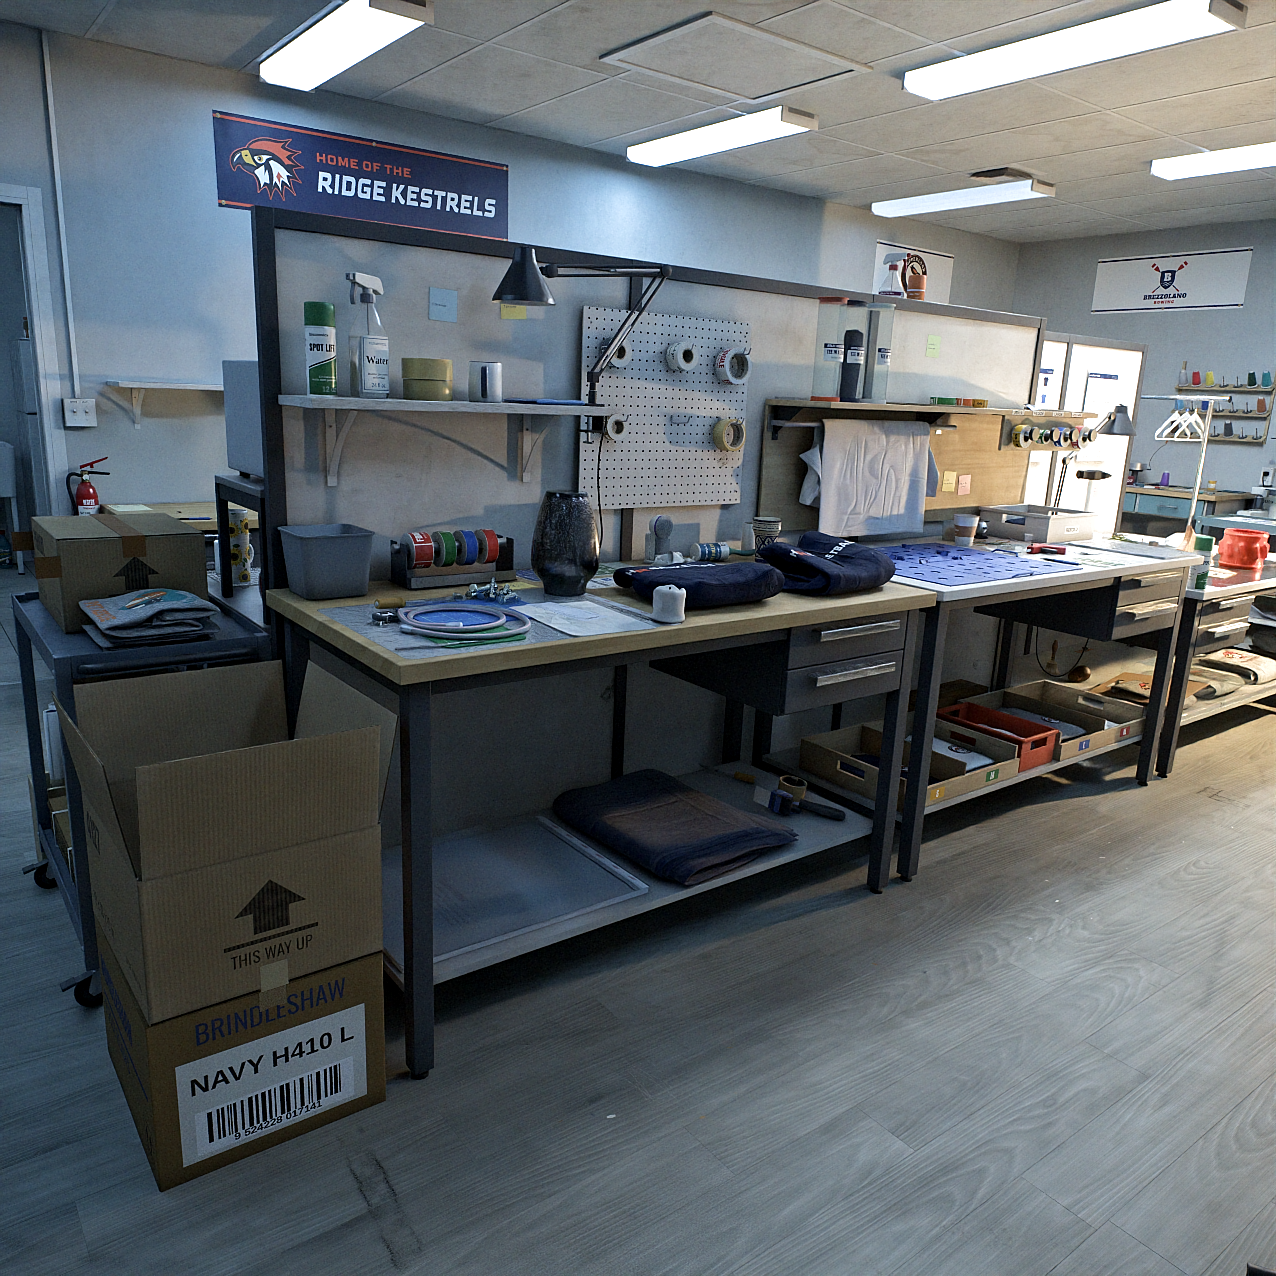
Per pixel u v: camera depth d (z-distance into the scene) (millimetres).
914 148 5246
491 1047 2163
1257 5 3248
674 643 2165
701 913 2762
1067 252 7806
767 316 3133
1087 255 7684
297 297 2270
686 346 2854
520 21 3683
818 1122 1982
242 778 1648
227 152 4496
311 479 2380
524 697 2892
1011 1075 2148
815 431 3287
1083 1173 1880
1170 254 7201
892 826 2870
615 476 2876
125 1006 1810
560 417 2758
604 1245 1675
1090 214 6797
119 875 1714
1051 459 4920
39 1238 1640
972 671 4269
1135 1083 2140
